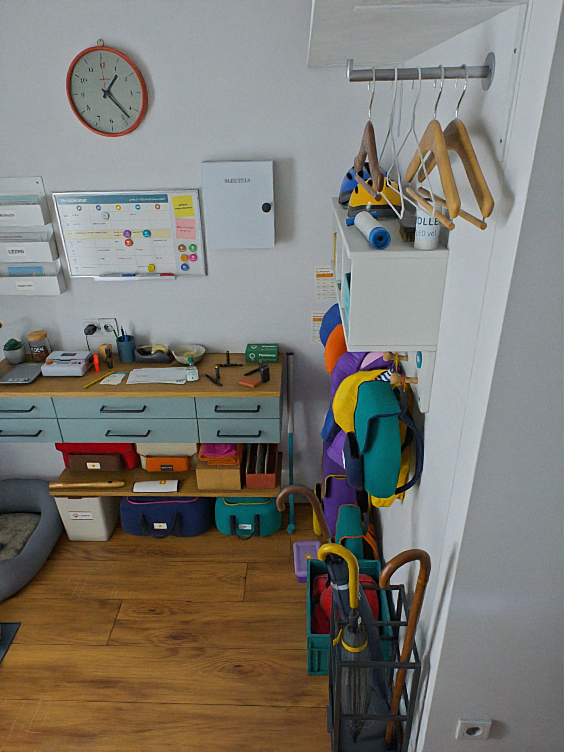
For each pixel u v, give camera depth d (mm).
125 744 1578
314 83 1715
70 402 1949
